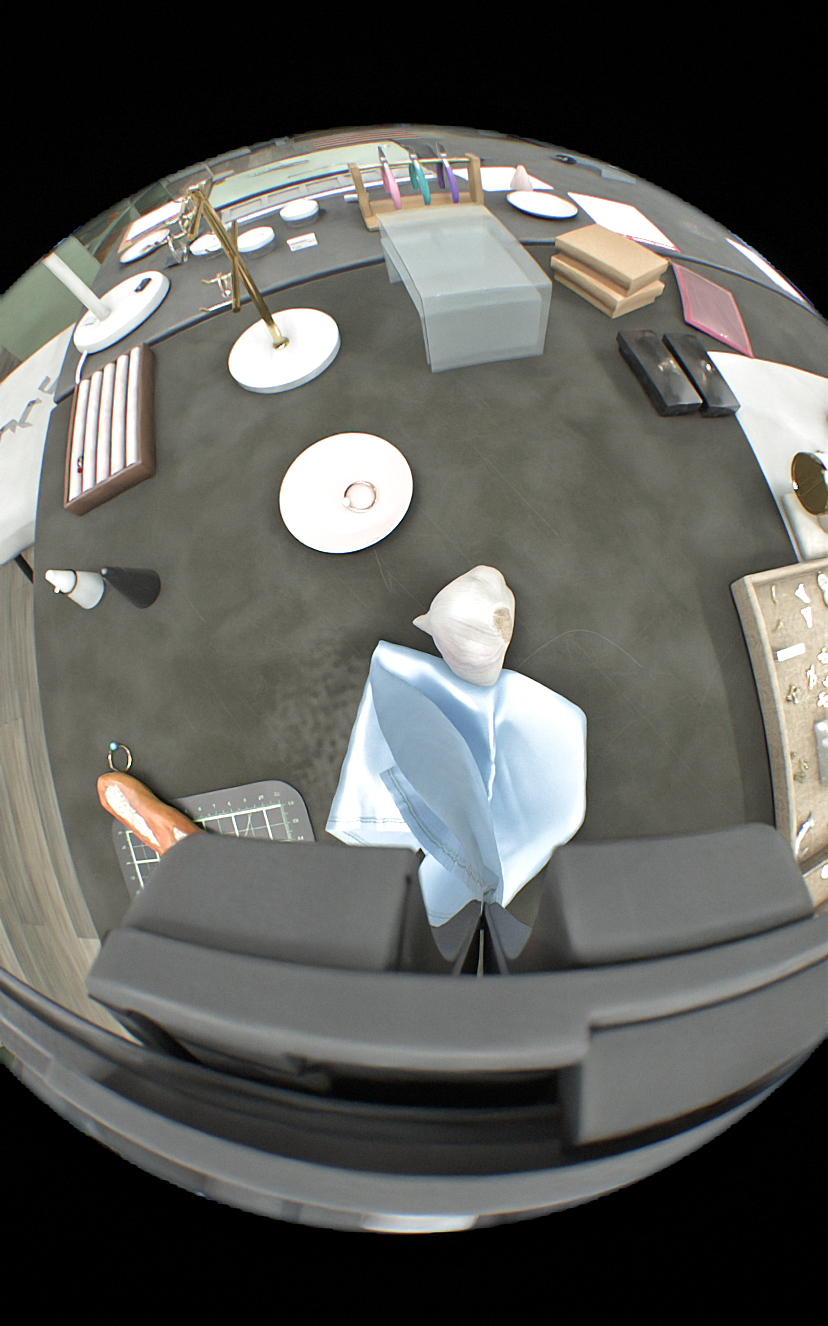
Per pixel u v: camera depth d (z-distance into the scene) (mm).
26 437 645
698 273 351
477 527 355
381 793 340
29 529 668
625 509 344
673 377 320
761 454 331
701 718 326
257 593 369
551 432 354
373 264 400
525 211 367
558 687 340
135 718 374
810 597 314
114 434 372
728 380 340
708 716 325
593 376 354
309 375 374
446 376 368
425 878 327
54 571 334
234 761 361
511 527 352
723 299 337
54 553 400
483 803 190
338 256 395
